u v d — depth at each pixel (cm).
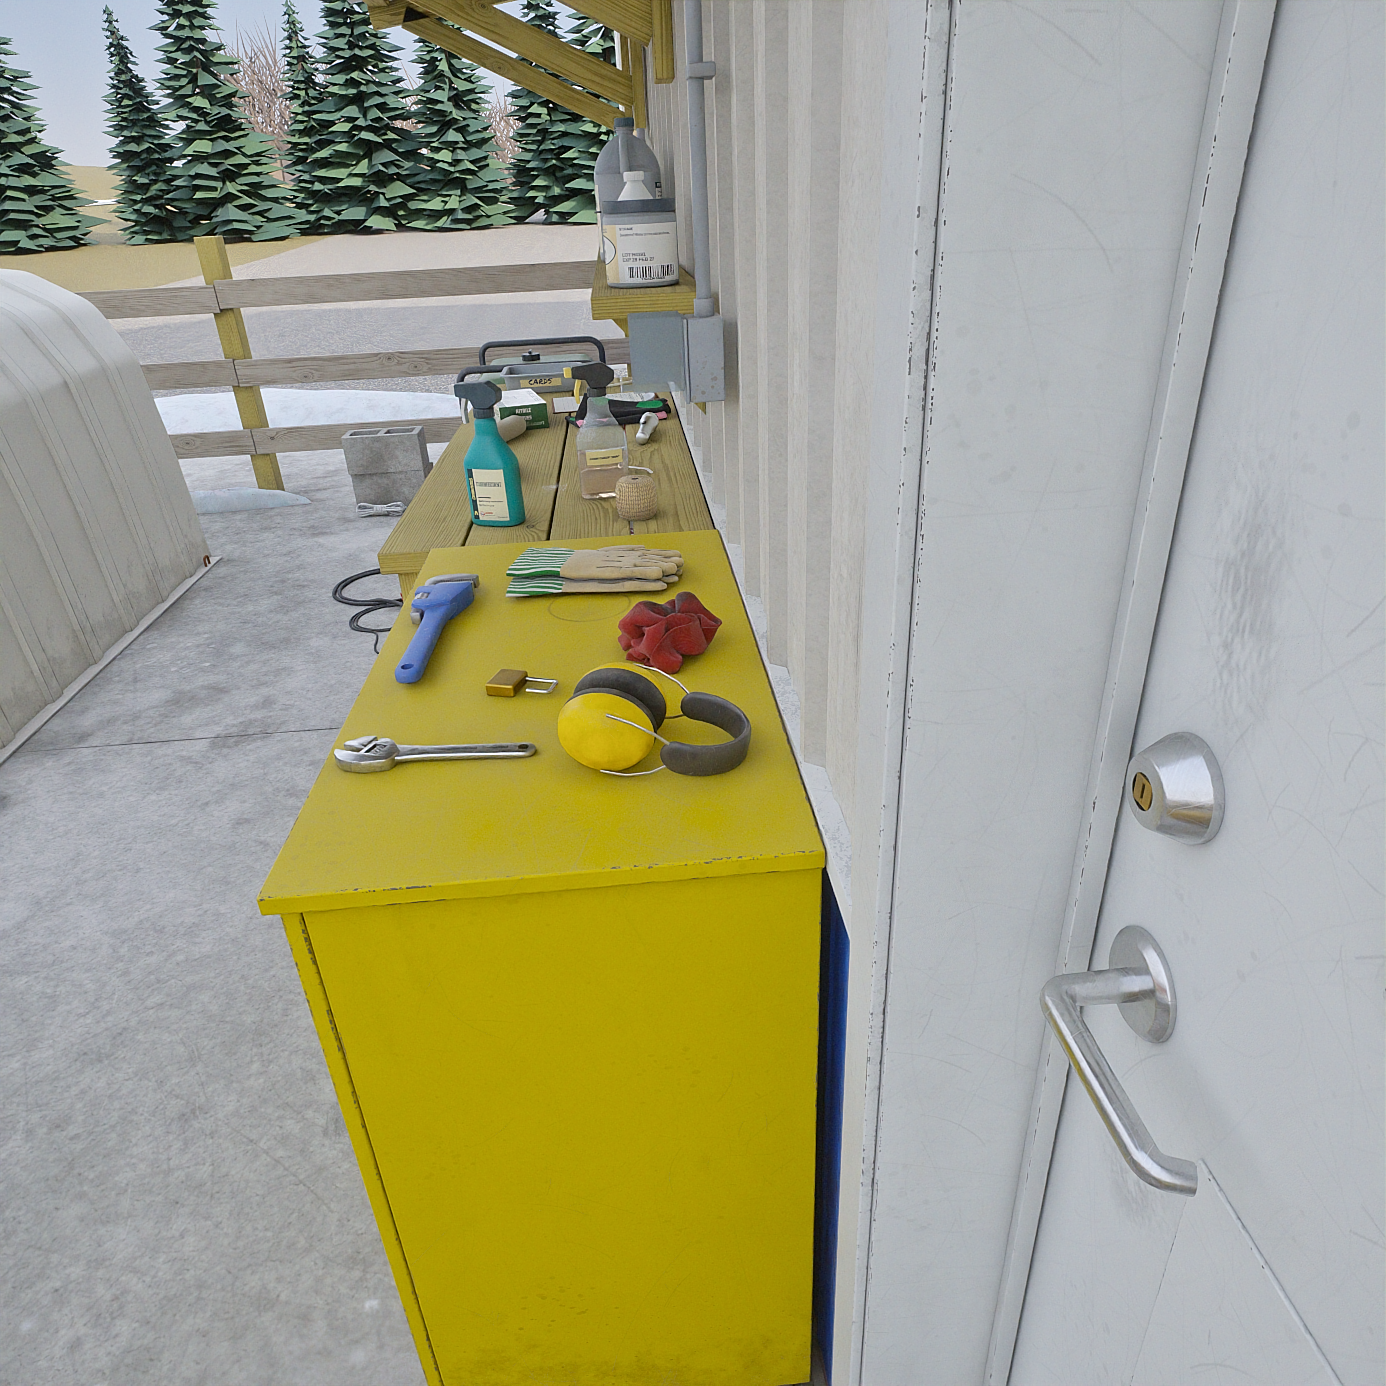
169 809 263.6
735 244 133.1
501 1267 108.6
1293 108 39.9
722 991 91.8
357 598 400.2
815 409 79.5
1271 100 41.2
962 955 64.9
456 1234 105.4
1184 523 50.1
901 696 56.0
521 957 87.9
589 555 145.3
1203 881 50.8
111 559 368.1
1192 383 47.0
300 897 81.7
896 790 59.0
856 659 77.4
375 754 99.5
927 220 44.4
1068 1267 72.8
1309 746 41.9
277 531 489.6
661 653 114.4
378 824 90.4
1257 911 46.4
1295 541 41.8
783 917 88.1
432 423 534.8
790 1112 100.4
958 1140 73.8
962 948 64.7
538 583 140.5
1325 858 41.4
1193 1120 53.6
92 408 370.7
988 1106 72.3
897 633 54.0
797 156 84.9
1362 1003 39.8
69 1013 197.2
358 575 420.9
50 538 332.2
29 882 237.2
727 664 117.6
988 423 48.3
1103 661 55.2
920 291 45.8
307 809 93.3
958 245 44.4
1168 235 44.9
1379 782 38.0
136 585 386.3
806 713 93.2
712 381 137.7
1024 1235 78.1
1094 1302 68.6
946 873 61.6
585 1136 99.7
